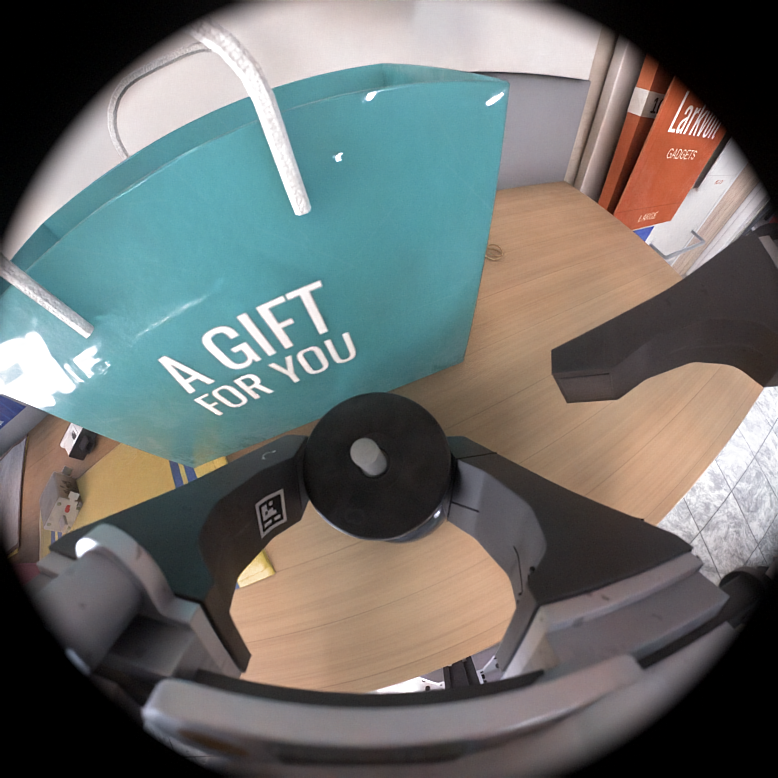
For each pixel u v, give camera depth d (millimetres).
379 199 83
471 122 65
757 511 720
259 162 58
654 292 231
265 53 113
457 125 65
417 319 149
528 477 76
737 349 50
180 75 100
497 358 215
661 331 60
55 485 170
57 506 160
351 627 146
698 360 65
